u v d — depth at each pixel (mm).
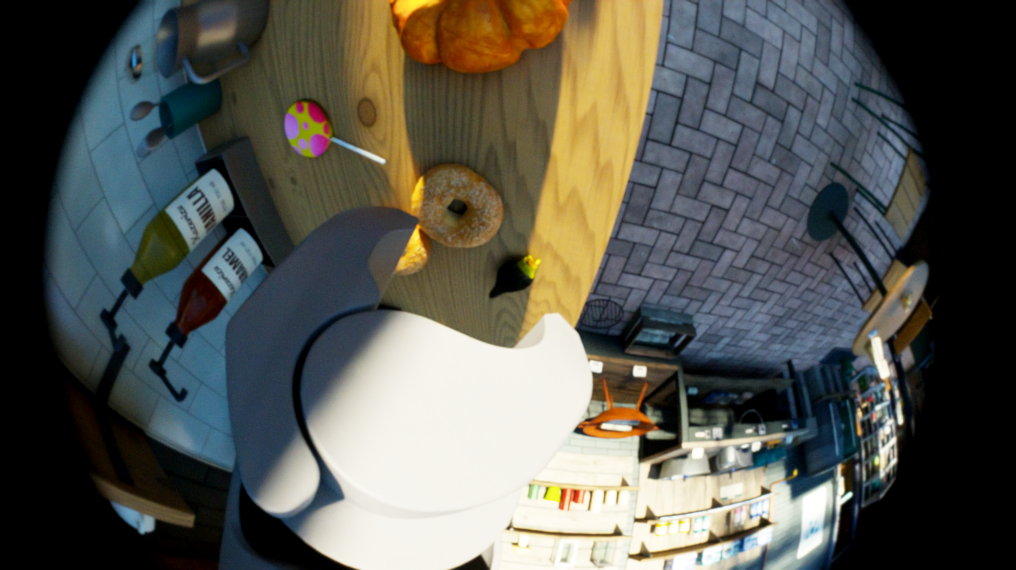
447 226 269
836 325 1145
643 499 1525
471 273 343
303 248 56
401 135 230
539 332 102
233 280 282
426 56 145
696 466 1314
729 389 1691
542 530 1443
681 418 1442
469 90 191
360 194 290
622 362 1678
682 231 1169
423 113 212
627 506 1507
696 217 1094
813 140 564
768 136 689
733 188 925
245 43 137
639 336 1682
